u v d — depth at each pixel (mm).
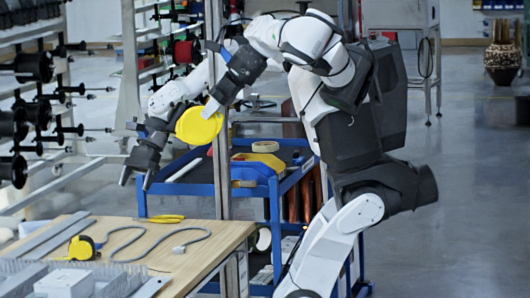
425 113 9058
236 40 3578
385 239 6070
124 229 3436
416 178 3294
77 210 6934
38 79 6600
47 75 6652
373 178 3278
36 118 6541
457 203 6710
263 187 3768
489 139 8420
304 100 3169
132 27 8409
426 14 8896
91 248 3128
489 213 6466
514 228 6150
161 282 2886
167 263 3089
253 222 3453
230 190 3529
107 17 14815
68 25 14984
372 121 3193
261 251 4275
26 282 2818
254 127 9261
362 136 3204
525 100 8763
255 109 9943
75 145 7778
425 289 5263
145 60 8804
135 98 8516
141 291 2826
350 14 13890
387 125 3219
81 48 7458
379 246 5952
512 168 7499
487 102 9923
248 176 3807
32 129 7176
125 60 8476
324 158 3241
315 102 3148
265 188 3767
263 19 2966
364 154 3227
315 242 3287
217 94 3018
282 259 4140
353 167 3274
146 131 3531
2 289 2746
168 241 3293
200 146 4454
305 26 2780
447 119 9242
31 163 8301
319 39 2777
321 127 3194
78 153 7787
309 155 4315
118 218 3561
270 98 10596
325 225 3296
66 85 7661
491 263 5585
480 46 13612
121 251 3215
